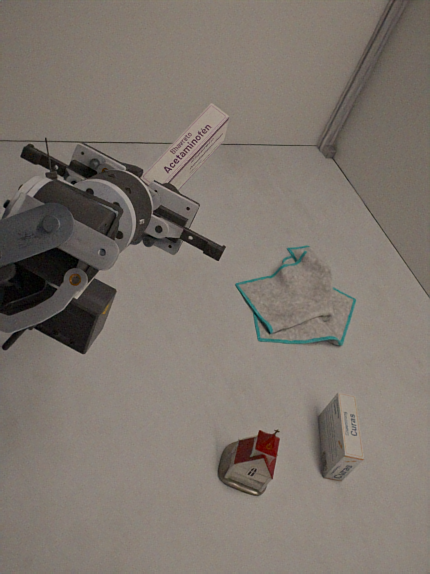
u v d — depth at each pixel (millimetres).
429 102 977
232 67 1005
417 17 987
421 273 1018
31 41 853
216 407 748
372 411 814
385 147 1073
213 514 658
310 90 1103
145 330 794
